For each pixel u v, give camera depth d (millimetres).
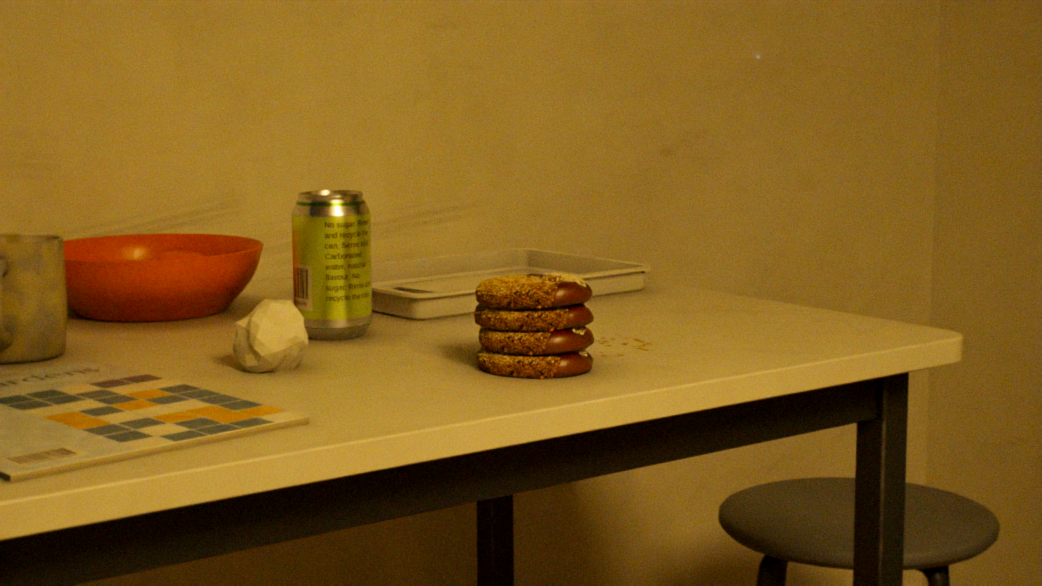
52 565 970
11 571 956
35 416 1084
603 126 2029
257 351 1238
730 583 2250
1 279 1245
